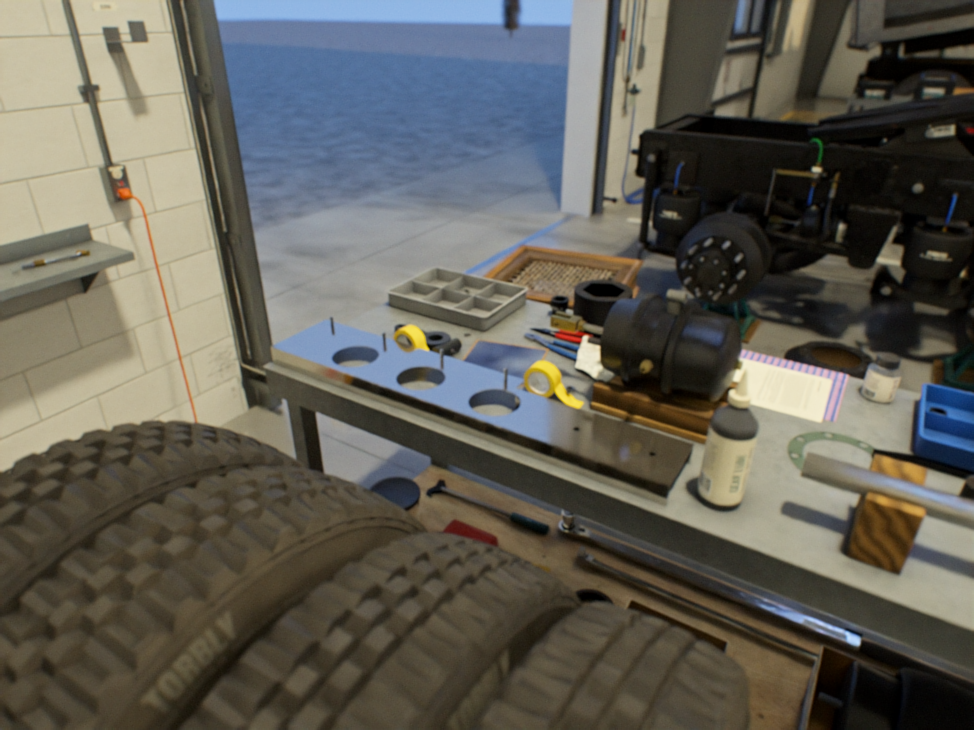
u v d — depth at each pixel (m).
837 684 1.652
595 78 5.587
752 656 1.750
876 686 1.407
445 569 0.958
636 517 1.230
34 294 2.221
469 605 0.872
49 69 2.091
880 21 7.927
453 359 1.605
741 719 0.807
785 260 4.672
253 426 3.050
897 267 4.962
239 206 2.709
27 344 2.243
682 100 6.887
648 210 3.885
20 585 0.936
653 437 1.318
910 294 3.323
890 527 1.038
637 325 1.371
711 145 3.642
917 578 1.059
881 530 1.048
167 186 2.528
